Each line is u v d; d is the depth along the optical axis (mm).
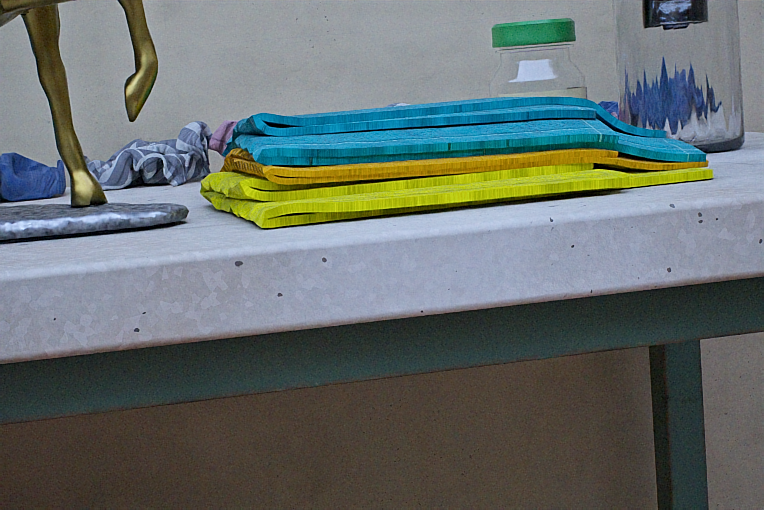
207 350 577
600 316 609
